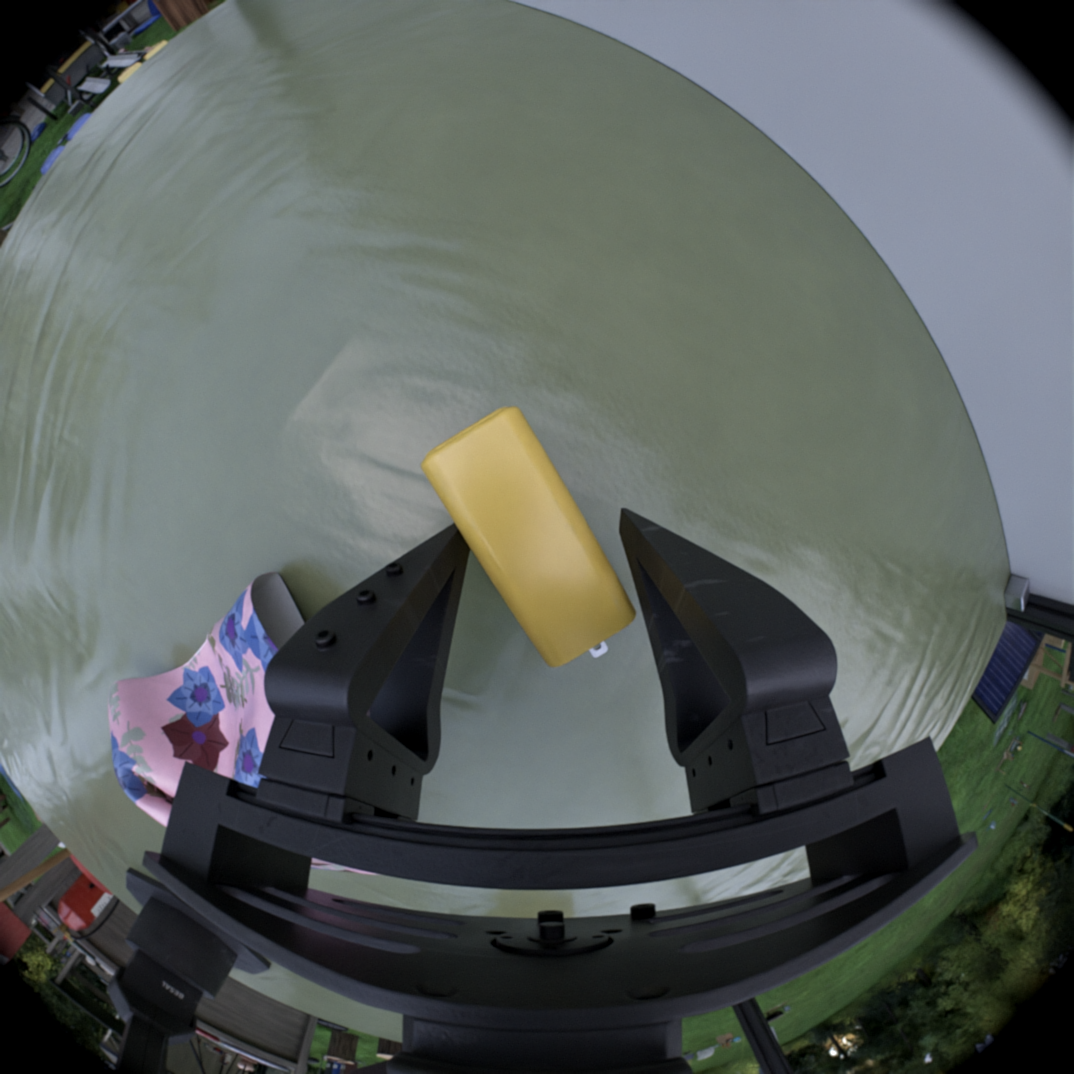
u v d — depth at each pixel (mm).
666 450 162
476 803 178
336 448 149
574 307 150
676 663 91
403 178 132
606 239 146
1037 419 114
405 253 139
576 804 183
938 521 186
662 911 59
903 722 211
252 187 122
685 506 166
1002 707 656
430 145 130
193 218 119
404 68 115
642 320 153
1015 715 1589
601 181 141
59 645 141
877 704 201
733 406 162
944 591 196
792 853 219
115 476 136
